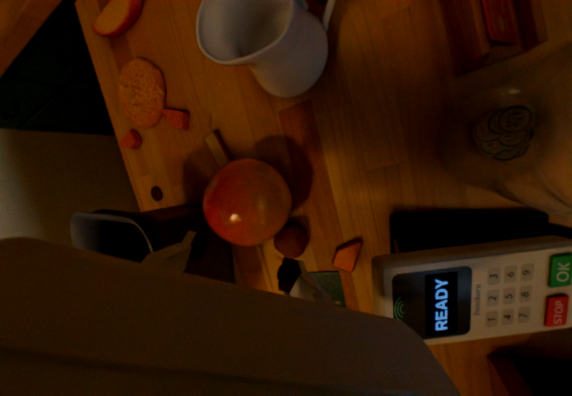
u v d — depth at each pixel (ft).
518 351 0.706
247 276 1.077
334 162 0.811
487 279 0.510
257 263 1.038
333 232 0.866
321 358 0.262
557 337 0.659
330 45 0.738
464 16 0.507
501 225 0.628
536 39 0.507
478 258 0.501
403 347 0.336
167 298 0.251
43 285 0.209
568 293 0.518
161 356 0.197
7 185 2.873
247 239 0.679
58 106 2.647
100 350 0.183
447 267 0.504
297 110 0.824
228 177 0.654
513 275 0.509
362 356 0.289
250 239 0.681
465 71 0.588
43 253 0.238
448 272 0.506
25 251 0.231
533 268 0.507
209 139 0.963
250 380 0.215
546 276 0.510
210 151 1.013
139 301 0.235
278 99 0.844
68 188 3.465
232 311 0.271
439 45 0.630
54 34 1.659
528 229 0.606
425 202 0.725
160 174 1.166
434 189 0.708
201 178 1.065
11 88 2.111
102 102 2.830
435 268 0.505
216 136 0.958
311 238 0.907
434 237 0.678
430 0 0.617
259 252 1.021
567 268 0.497
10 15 1.418
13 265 0.213
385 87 0.703
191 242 0.407
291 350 0.256
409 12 0.641
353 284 0.878
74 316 0.197
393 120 0.713
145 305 0.233
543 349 0.679
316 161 0.836
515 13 0.531
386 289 0.512
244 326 0.259
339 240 0.863
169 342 0.211
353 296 0.888
